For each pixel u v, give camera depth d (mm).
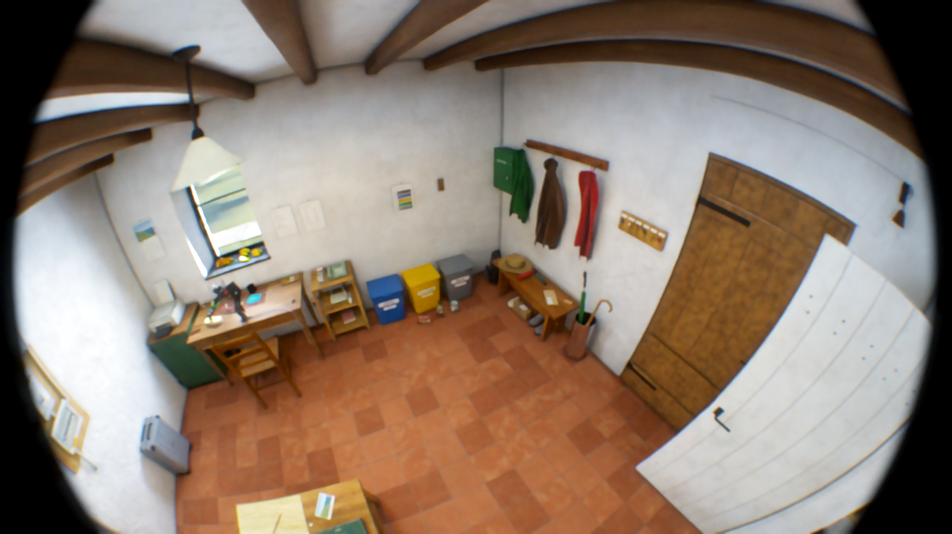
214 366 1835
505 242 3548
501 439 1879
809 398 483
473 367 2483
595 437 1813
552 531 1235
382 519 1306
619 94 1533
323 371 2367
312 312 2704
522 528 1277
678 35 537
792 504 402
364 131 2214
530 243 3062
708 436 976
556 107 2091
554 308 2491
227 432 1602
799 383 540
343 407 2063
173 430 1188
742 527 645
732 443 833
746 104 830
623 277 2015
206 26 380
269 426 1775
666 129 1337
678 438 1166
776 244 891
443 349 2668
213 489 1106
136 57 228
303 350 2567
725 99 915
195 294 1940
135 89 298
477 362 2533
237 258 2254
